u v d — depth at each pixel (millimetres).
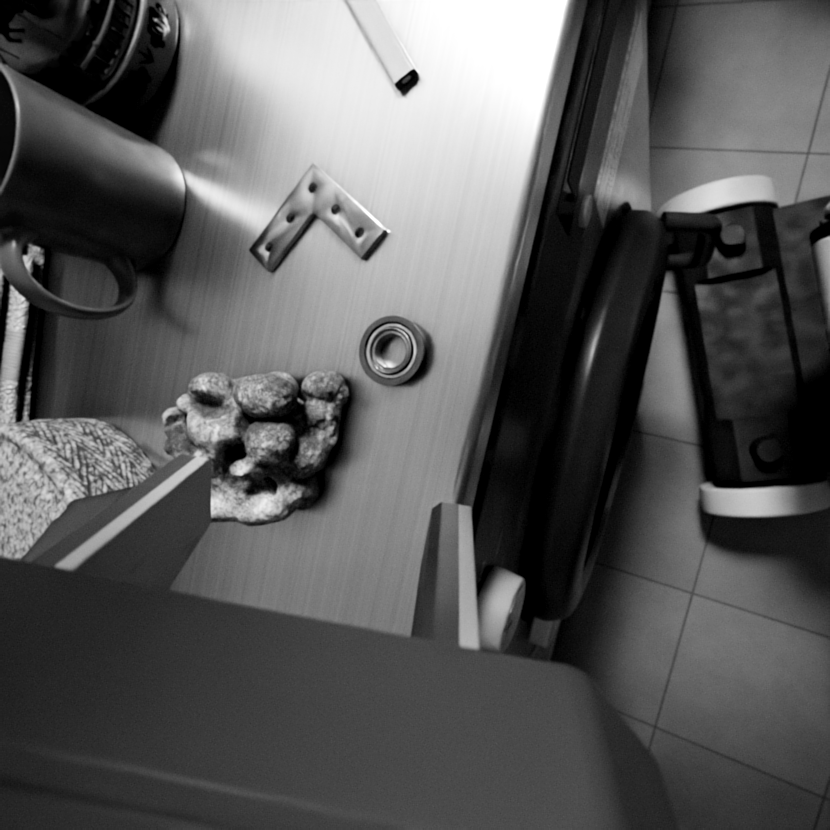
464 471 258
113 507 103
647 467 1142
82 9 288
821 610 1014
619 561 1162
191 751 50
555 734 58
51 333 382
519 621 568
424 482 265
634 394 814
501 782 52
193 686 56
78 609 63
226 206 318
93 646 59
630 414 822
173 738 51
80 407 368
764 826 1047
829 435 875
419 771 52
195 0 330
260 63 309
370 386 278
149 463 338
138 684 56
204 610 66
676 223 546
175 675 57
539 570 489
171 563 120
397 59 266
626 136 477
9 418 375
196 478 126
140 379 345
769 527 1050
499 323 253
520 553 471
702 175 1104
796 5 1039
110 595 66
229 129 318
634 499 1151
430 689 61
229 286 316
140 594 67
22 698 52
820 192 1022
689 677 1104
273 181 304
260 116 308
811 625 1020
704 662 1093
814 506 874
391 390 273
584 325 448
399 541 270
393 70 266
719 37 1093
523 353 292
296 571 295
